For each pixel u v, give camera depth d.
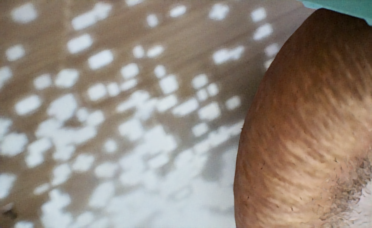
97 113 0.096
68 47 0.093
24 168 0.093
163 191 0.100
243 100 0.104
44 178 0.094
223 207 0.103
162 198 0.100
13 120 0.091
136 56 0.097
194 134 0.101
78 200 0.096
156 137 0.098
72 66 0.094
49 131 0.092
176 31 0.099
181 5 0.099
